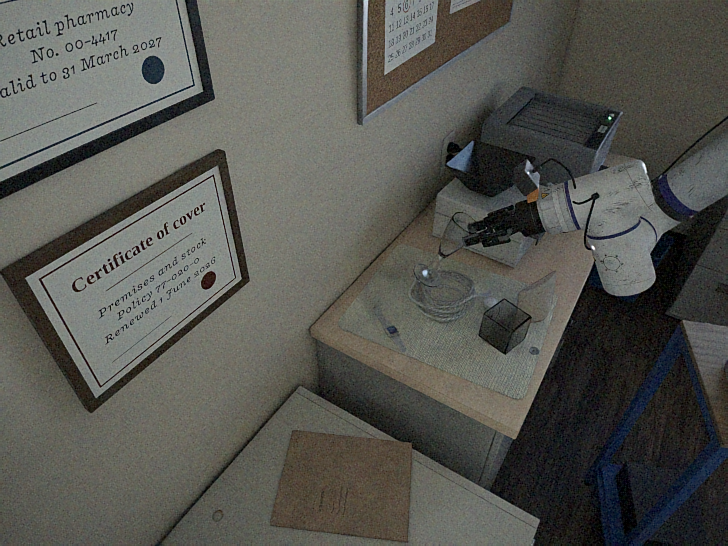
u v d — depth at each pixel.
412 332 1.196
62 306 0.604
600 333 2.350
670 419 2.002
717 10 2.161
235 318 0.941
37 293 0.570
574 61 2.591
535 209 0.992
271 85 0.796
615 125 1.634
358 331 1.198
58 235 0.580
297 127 0.893
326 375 1.337
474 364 1.125
